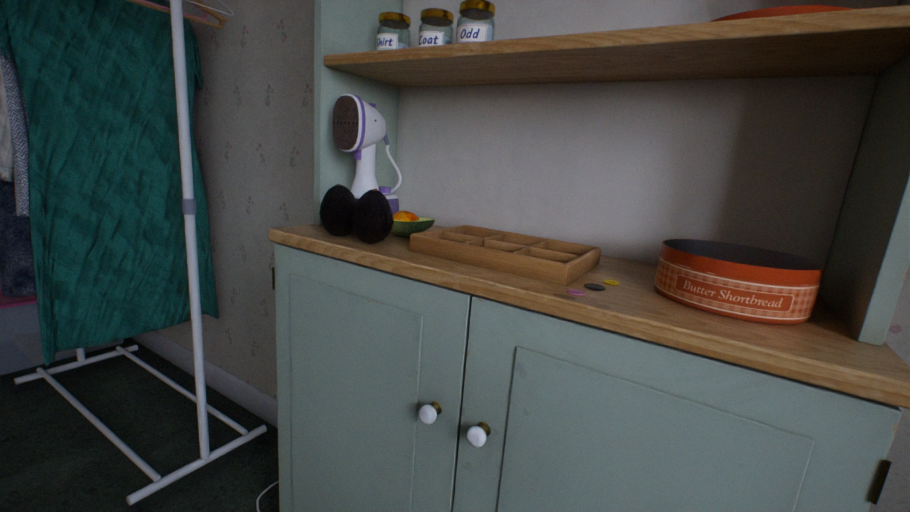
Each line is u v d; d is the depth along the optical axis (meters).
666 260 0.558
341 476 0.800
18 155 1.140
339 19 0.822
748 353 0.418
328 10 0.797
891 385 0.365
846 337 0.459
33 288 1.452
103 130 1.226
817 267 0.524
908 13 0.398
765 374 0.418
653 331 0.462
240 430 1.401
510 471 0.592
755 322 0.485
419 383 0.664
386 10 0.920
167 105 1.344
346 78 0.862
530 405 0.559
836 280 0.565
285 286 0.811
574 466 0.538
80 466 1.285
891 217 0.430
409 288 0.646
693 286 0.515
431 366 0.645
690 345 0.445
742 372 0.427
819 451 0.403
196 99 1.519
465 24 0.727
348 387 0.750
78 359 1.766
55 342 1.231
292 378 0.837
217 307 1.598
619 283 0.600
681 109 0.700
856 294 0.481
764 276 0.472
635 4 0.713
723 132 0.675
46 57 1.097
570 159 0.810
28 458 1.300
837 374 0.383
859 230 0.517
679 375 0.459
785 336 0.447
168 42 1.315
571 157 0.808
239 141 1.420
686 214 0.719
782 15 0.464
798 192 0.636
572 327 0.516
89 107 1.186
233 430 1.499
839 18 0.423
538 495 0.573
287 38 1.223
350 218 0.759
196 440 1.435
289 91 1.252
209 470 1.309
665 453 0.476
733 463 0.440
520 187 0.872
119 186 1.280
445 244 0.665
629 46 0.531
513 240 0.790
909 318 0.617
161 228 1.394
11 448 1.335
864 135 0.580
